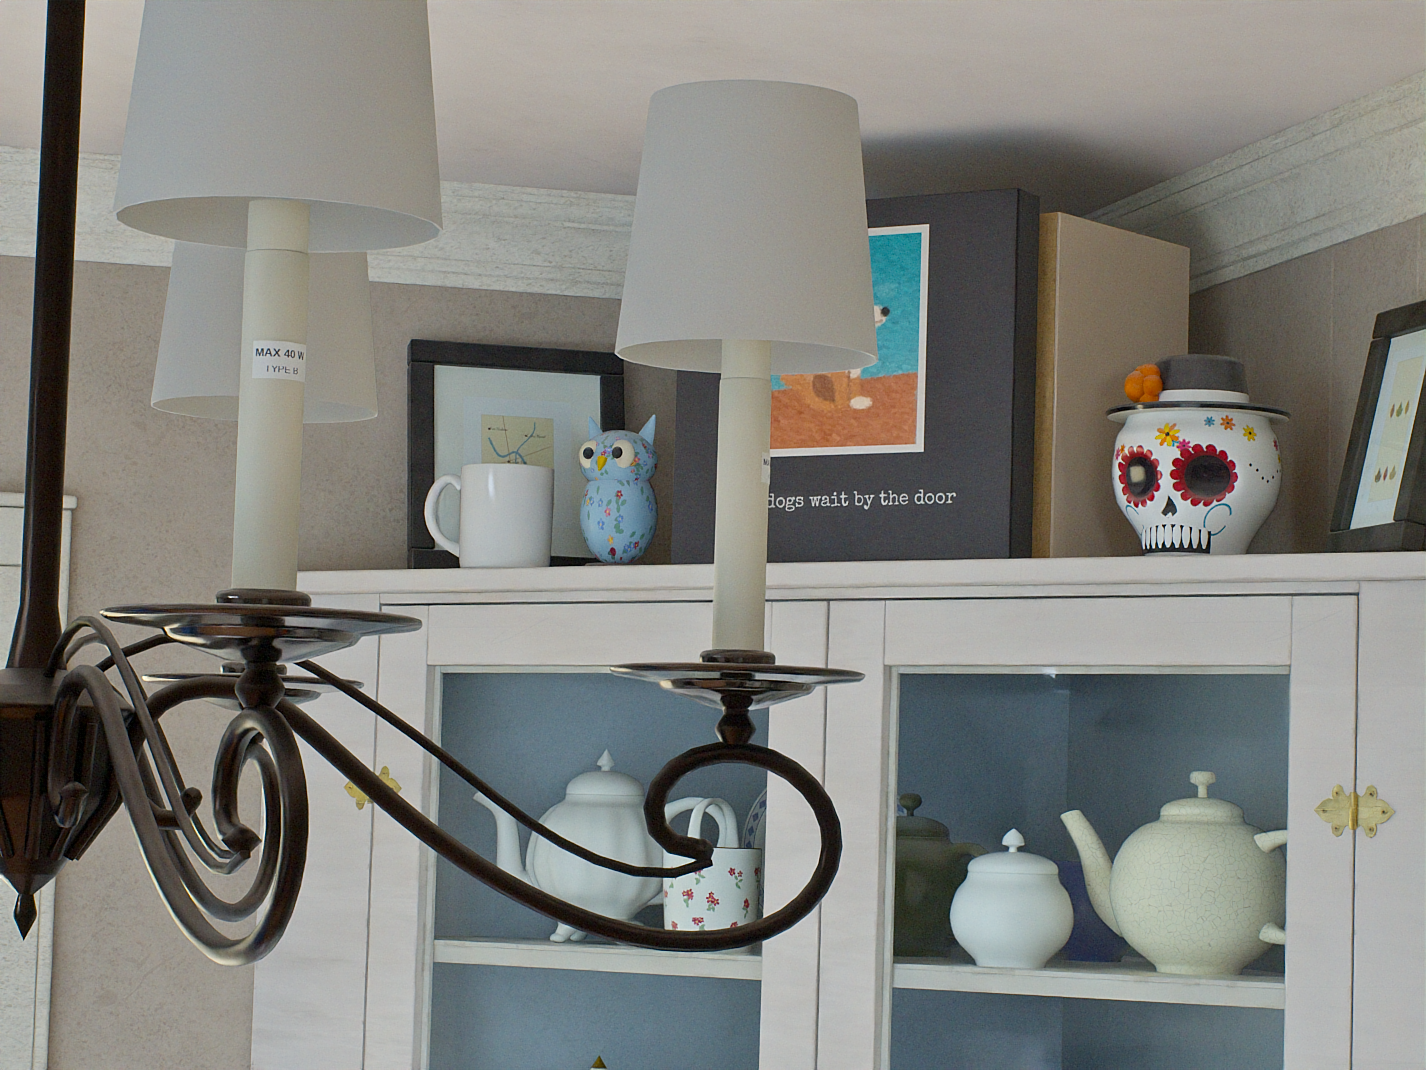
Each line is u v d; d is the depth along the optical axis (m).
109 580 3.159
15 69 2.789
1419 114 2.676
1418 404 2.652
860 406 2.893
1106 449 2.926
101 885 3.139
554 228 3.261
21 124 3.011
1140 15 2.494
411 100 1.125
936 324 2.863
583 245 3.280
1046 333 2.881
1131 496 2.784
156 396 1.639
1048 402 2.875
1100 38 2.569
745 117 1.392
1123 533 2.942
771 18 2.537
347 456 3.225
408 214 1.117
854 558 2.884
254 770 3.182
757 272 1.380
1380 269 2.812
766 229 1.384
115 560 3.162
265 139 1.095
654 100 1.423
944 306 2.861
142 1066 3.137
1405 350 2.719
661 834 1.404
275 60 1.100
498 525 3.063
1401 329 2.719
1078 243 2.902
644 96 2.819
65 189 1.390
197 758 3.169
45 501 1.379
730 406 1.418
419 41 1.135
